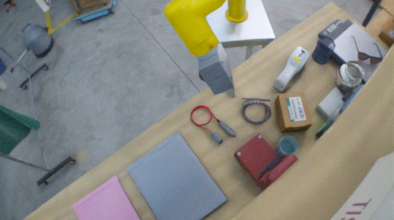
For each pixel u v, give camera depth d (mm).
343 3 2187
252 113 770
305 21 938
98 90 2029
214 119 779
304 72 815
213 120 778
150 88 1951
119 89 1996
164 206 651
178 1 407
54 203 700
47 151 1804
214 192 653
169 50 2122
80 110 1956
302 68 825
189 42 462
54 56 2393
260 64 857
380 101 198
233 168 694
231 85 504
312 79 797
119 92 1981
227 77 488
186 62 2027
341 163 179
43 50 2344
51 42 2419
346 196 164
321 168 181
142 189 684
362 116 195
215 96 819
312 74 807
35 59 2457
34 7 3234
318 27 914
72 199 703
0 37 3078
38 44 2233
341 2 2198
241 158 661
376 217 104
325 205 165
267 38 929
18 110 2104
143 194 678
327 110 704
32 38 2118
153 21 2358
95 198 682
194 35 446
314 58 834
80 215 658
